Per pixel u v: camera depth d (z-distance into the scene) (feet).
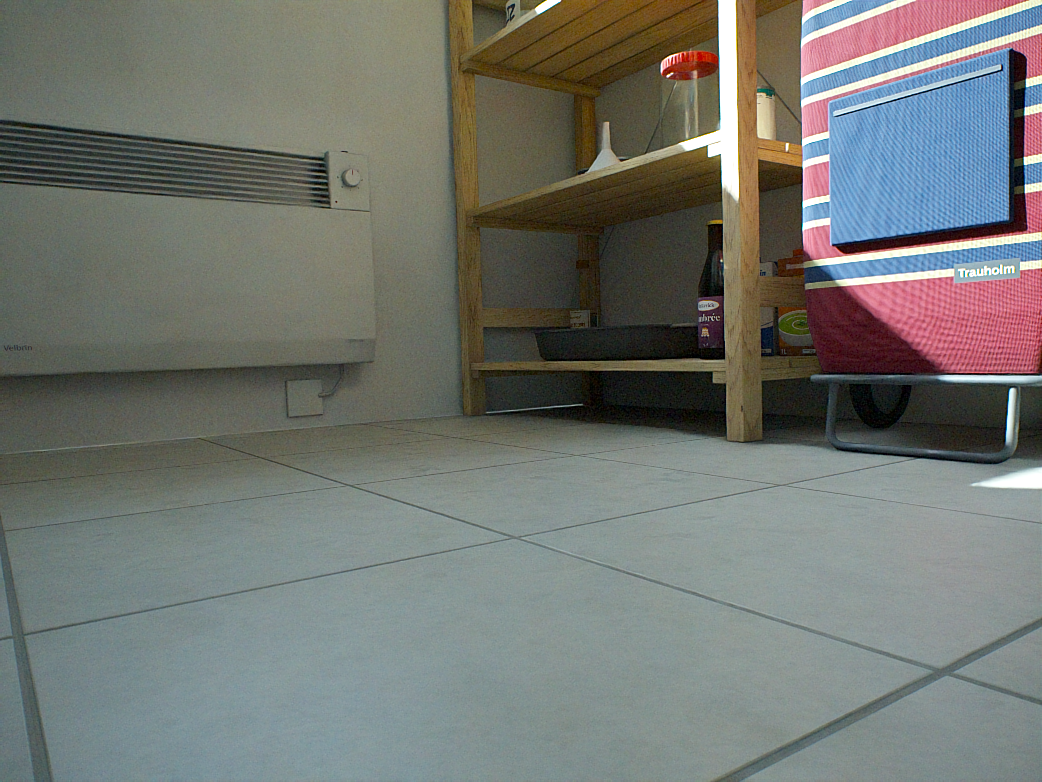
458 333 5.963
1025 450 3.238
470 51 5.589
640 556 1.799
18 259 4.113
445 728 1.007
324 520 2.303
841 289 3.409
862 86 3.275
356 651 1.279
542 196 5.038
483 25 6.022
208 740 0.996
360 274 5.203
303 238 4.977
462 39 5.725
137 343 4.448
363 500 2.599
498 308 5.984
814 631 1.310
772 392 5.199
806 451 3.414
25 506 2.689
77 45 4.485
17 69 4.324
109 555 1.968
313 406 5.289
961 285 3.014
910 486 2.539
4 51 4.288
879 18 3.205
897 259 3.204
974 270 2.965
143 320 4.461
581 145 6.407
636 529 2.065
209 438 4.805
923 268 3.123
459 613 1.448
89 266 4.301
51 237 4.196
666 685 1.114
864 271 3.320
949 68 2.970
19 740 1.012
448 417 5.780
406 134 5.675
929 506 2.236
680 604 1.458
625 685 1.118
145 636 1.380
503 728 1.002
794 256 4.484
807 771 0.880
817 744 0.938
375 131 5.538
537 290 6.375
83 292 4.287
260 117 5.081
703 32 5.289
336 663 1.232
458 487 2.790
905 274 3.183
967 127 2.931
